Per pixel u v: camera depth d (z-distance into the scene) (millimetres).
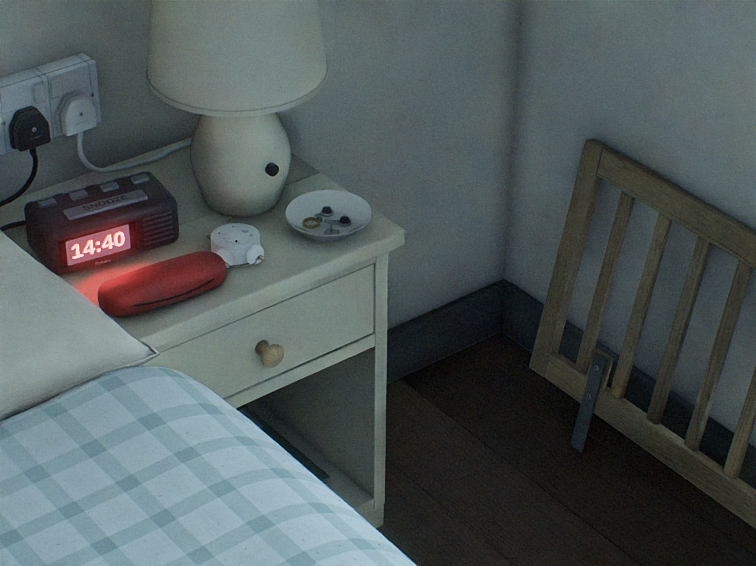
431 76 2719
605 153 2692
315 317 2260
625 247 2763
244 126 2219
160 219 2191
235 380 2222
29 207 2176
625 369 2731
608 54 2644
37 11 2236
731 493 2599
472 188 2893
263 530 1580
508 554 2628
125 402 1725
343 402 2475
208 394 1784
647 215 2697
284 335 2240
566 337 2941
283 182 2286
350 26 2571
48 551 1561
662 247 2641
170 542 1571
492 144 2875
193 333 2140
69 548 1564
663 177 2639
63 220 2147
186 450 1671
